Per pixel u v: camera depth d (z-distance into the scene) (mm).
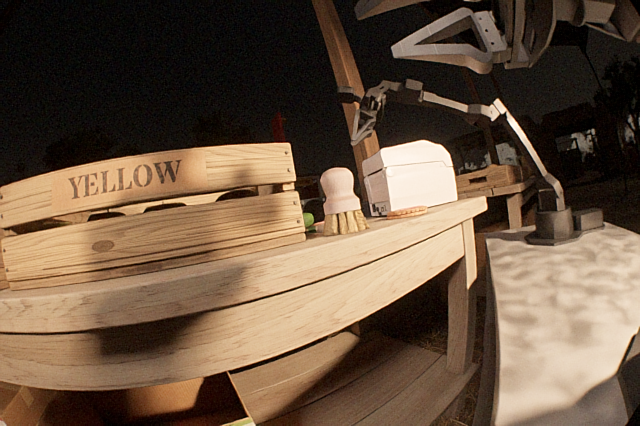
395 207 464
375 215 548
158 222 211
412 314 1297
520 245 485
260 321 227
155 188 212
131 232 195
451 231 425
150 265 203
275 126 3245
